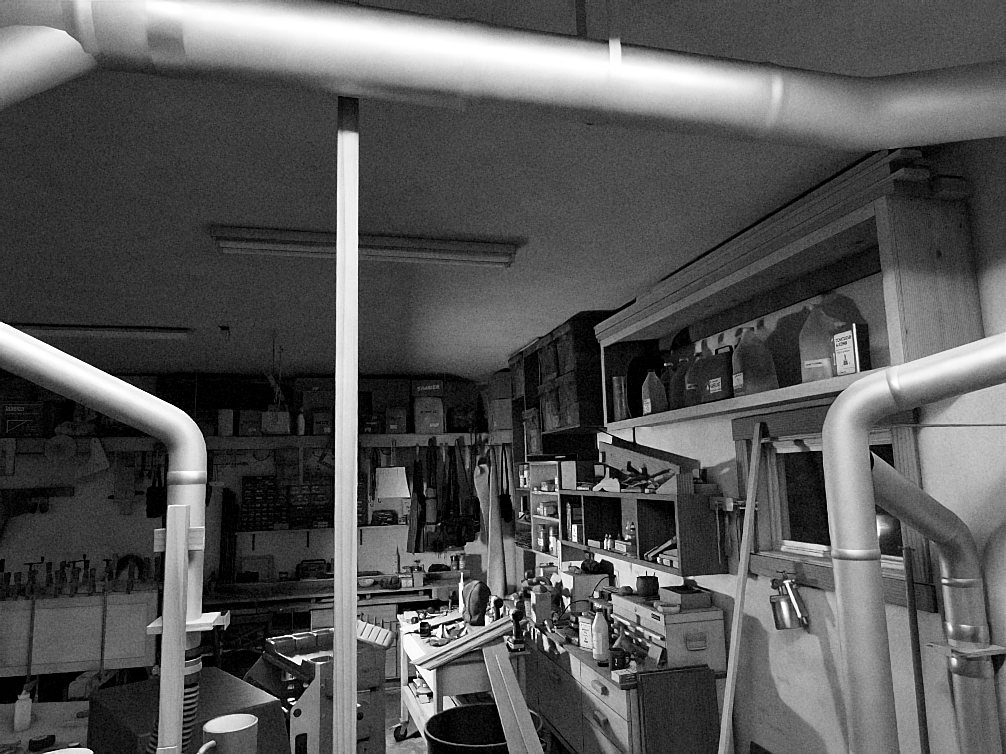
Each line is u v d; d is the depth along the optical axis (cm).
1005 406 192.1
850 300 249.8
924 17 151.3
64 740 297.1
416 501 628.3
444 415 700.8
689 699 304.4
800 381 276.1
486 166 218.3
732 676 273.9
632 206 254.6
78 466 554.5
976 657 189.8
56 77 105.8
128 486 611.4
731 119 133.2
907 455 222.4
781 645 286.3
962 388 145.9
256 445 593.4
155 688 257.7
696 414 296.8
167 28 105.4
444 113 185.7
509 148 206.7
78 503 606.1
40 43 102.0
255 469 647.4
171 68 110.2
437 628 450.5
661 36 155.3
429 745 307.1
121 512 606.6
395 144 202.2
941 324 194.8
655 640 326.0
